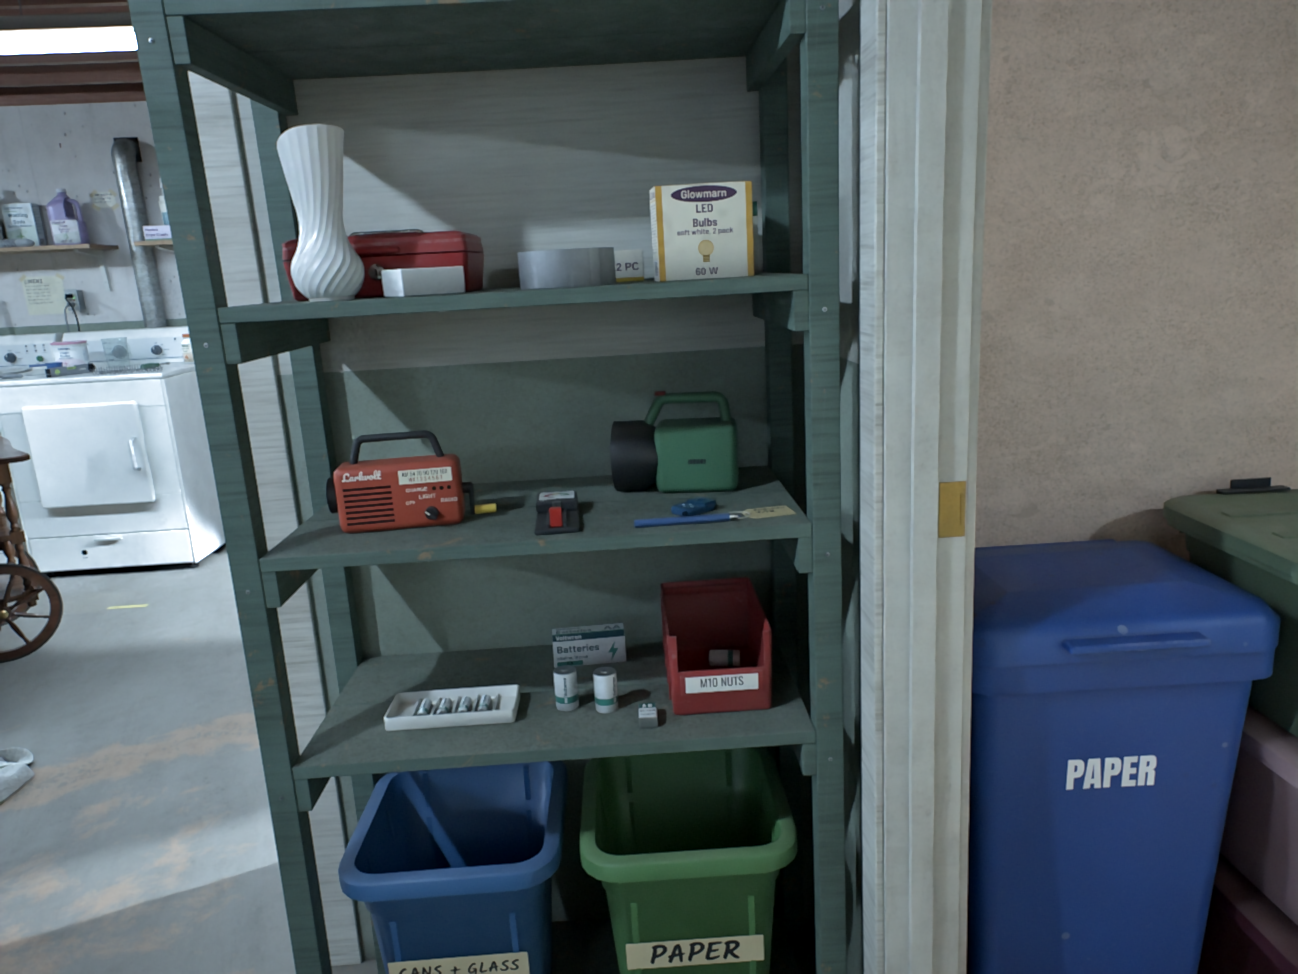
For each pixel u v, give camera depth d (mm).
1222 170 1502
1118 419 1591
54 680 3187
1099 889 1365
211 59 1127
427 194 1471
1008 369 1565
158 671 3205
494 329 1523
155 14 1057
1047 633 1230
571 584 1629
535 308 1517
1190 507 1495
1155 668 1248
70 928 1941
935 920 1274
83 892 2052
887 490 1130
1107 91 1468
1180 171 1500
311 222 1163
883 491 1138
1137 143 1488
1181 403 1588
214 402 1159
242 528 1198
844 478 1340
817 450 1198
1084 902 1371
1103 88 1467
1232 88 1474
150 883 2066
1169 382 1579
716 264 1202
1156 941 1395
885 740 1209
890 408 1107
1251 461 1616
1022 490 1615
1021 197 1501
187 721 2821
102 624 3696
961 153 1042
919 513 1127
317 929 1345
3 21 2829
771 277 1146
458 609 1634
